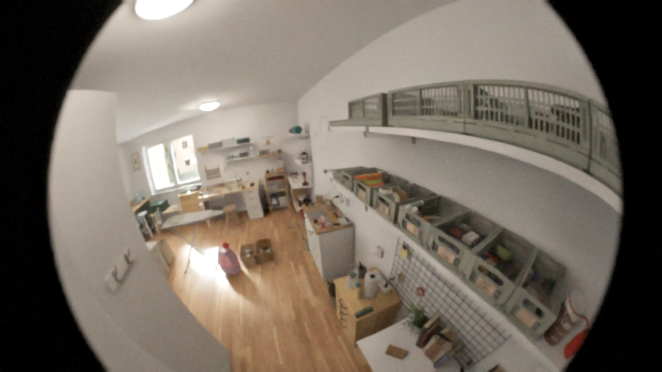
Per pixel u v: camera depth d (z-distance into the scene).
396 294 1.232
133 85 0.539
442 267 0.486
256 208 3.735
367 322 1.125
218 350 0.983
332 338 1.435
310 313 1.733
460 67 0.498
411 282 1.061
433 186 0.836
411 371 0.625
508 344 0.331
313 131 2.868
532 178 0.346
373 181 1.035
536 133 0.172
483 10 0.234
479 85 0.270
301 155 3.156
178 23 0.304
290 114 3.885
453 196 0.722
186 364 0.491
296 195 3.812
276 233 3.286
